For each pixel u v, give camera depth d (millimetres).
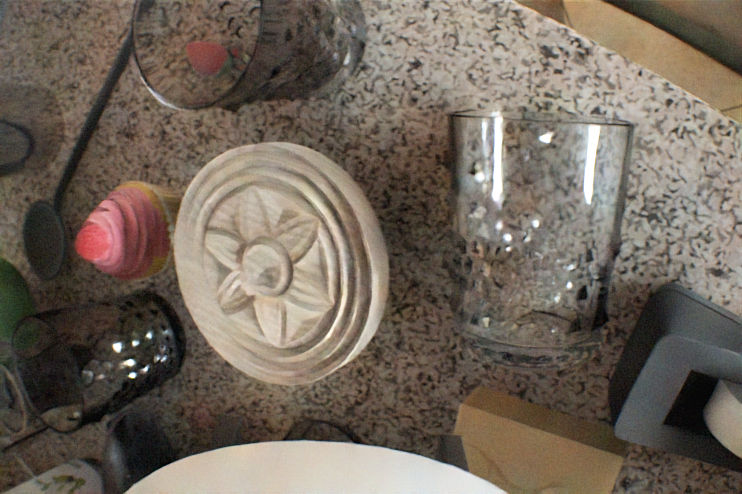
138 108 438
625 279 302
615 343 309
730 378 237
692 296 270
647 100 282
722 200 272
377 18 341
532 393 335
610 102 291
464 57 322
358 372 386
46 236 514
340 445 92
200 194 336
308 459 86
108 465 416
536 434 310
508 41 309
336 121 364
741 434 227
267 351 334
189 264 350
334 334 312
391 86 344
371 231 298
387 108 348
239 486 80
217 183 333
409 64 337
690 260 284
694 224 281
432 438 369
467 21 317
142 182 416
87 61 458
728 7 973
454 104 329
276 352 331
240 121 396
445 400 361
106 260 394
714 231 276
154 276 457
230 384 439
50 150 476
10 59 511
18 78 508
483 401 332
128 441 427
